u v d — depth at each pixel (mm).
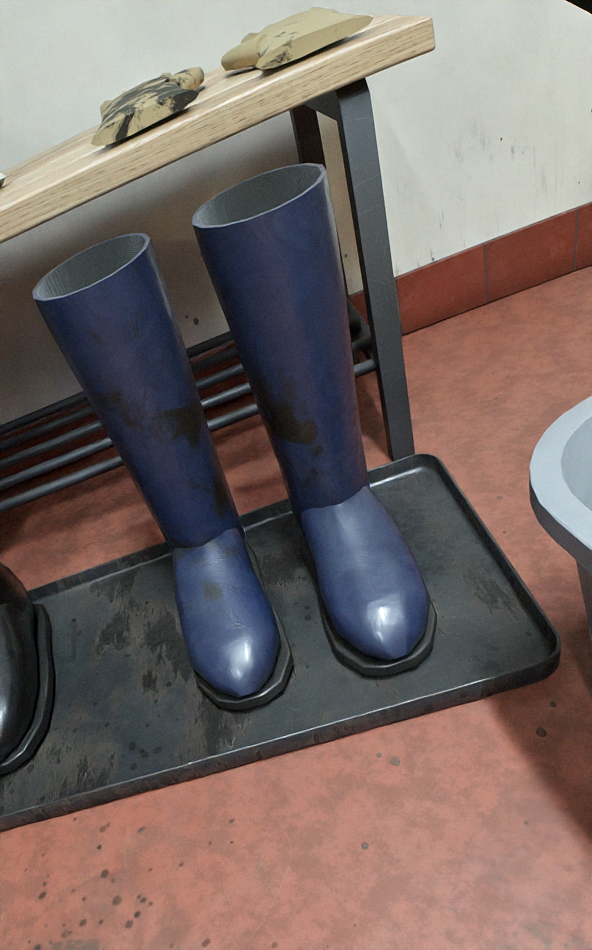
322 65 569
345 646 671
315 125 832
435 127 913
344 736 637
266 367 576
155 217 969
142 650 814
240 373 931
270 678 679
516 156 946
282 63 586
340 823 582
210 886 587
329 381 583
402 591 624
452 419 914
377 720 620
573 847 501
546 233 1018
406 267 1050
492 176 964
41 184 632
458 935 490
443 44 842
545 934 470
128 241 583
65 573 1003
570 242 1030
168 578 891
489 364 972
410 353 1074
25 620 828
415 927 504
